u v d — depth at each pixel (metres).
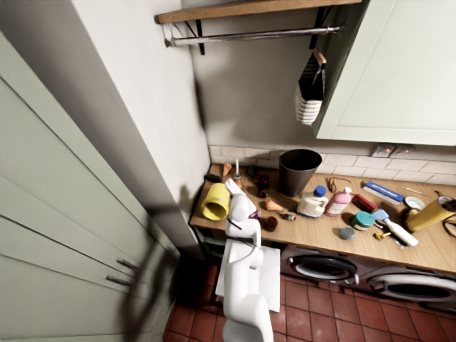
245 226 0.640
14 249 0.444
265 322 0.495
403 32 0.496
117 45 0.482
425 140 0.695
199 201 1.246
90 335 0.699
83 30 0.402
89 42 0.419
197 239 1.403
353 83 0.608
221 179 1.317
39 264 0.500
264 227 1.063
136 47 0.550
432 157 1.043
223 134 1.272
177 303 1.573
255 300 0.515
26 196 0.456
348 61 0.566
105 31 0.443
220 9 0.551
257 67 0.901
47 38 0.435
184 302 1.571
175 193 0.929
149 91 0.634
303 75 0.757
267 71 0.904
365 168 1.199
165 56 0.707
